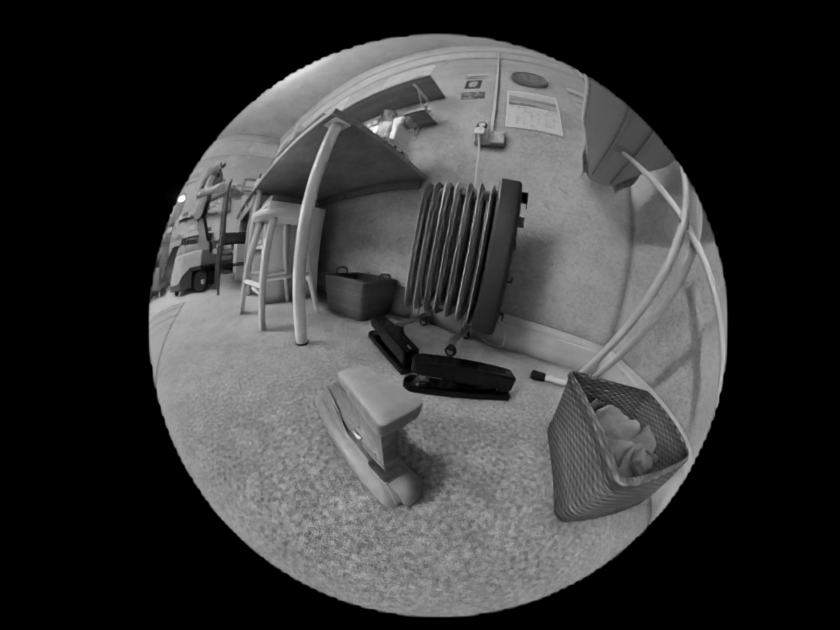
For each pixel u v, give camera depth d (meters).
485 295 0.548
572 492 0.129
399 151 0.541
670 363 0.193
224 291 0.728
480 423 0.339
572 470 0.159
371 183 0.790
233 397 0.192
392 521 0.133
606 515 0.082
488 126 0.484
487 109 0.478
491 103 0.450
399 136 0.491
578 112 0.261
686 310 0.144
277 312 0.641
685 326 0.147
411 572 0.063
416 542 0.109
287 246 0.651
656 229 0.244
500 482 0.208
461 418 0.347
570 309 0.634
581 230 0.534
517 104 0.398
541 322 0.698
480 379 0.397
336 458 0.201
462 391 0.411
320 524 0.094
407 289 0.665
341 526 0.104
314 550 0.051
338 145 0.380
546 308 0.677
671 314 0.213
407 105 0.592
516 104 0.400
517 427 0.333
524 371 0.584
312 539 0.066
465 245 0.625
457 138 0.604
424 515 0.150
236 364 0.272
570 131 0.364
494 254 0.508
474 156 0.612
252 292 0.774
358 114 0.624
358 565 0.056
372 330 0.646
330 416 0.256
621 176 0.269
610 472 0.085
